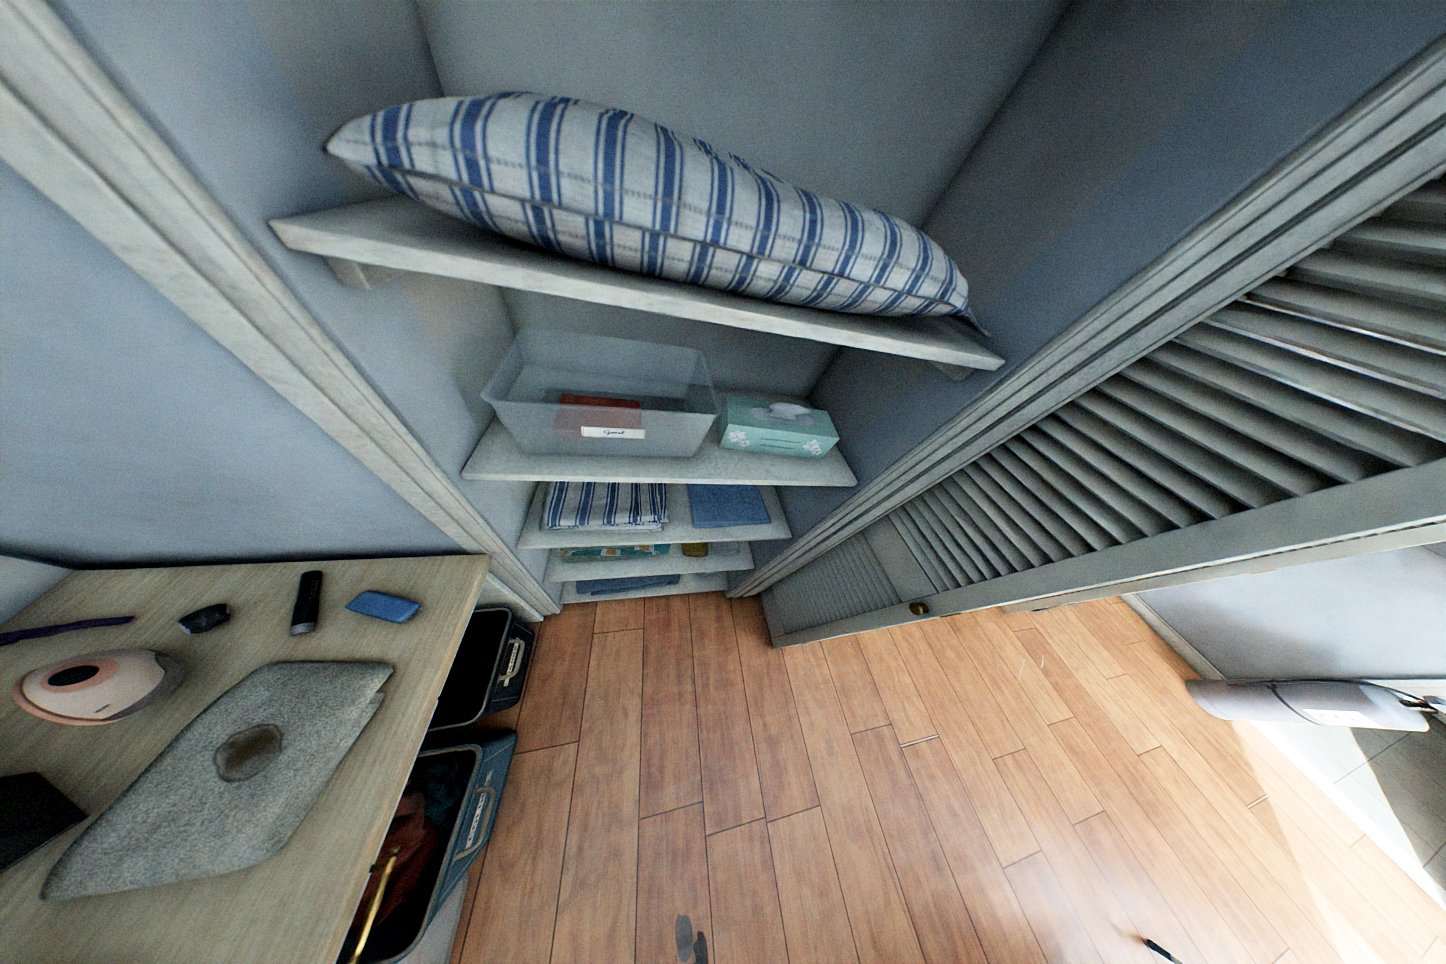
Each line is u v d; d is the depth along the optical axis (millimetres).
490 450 518
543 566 997
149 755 404
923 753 1286
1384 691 1374
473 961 765
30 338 244
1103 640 1917
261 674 460
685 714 1197
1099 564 462
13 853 330
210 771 382
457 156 206
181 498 424
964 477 665
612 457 570
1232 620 1820
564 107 232
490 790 738
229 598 528
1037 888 1082
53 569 489
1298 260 320
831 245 290
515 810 942
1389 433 297
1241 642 1789
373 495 475
